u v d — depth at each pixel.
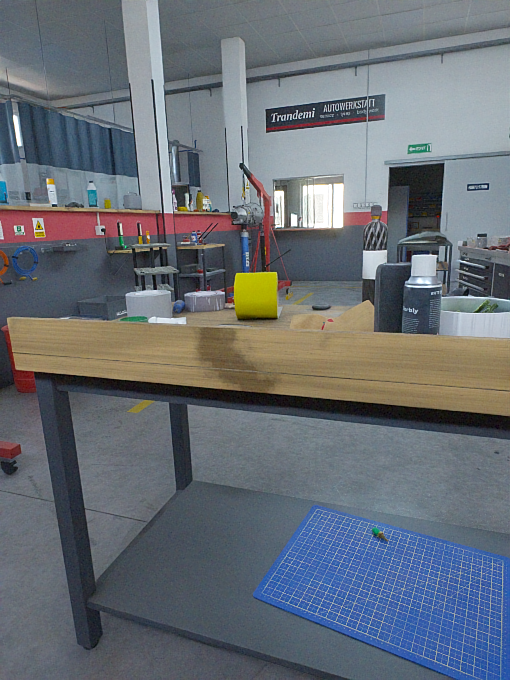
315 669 0.999
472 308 0.988
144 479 2.100
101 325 0.930
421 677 0.972
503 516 1.748
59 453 1.102
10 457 2.126
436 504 1.837
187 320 1.319
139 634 1.297
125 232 4.744
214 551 1.372
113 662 1.215
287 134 8.605
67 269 3.990
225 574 1.279
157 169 5.164
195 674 1.174
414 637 1.062
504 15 6.692
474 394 0.715
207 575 1.278
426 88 7.667
